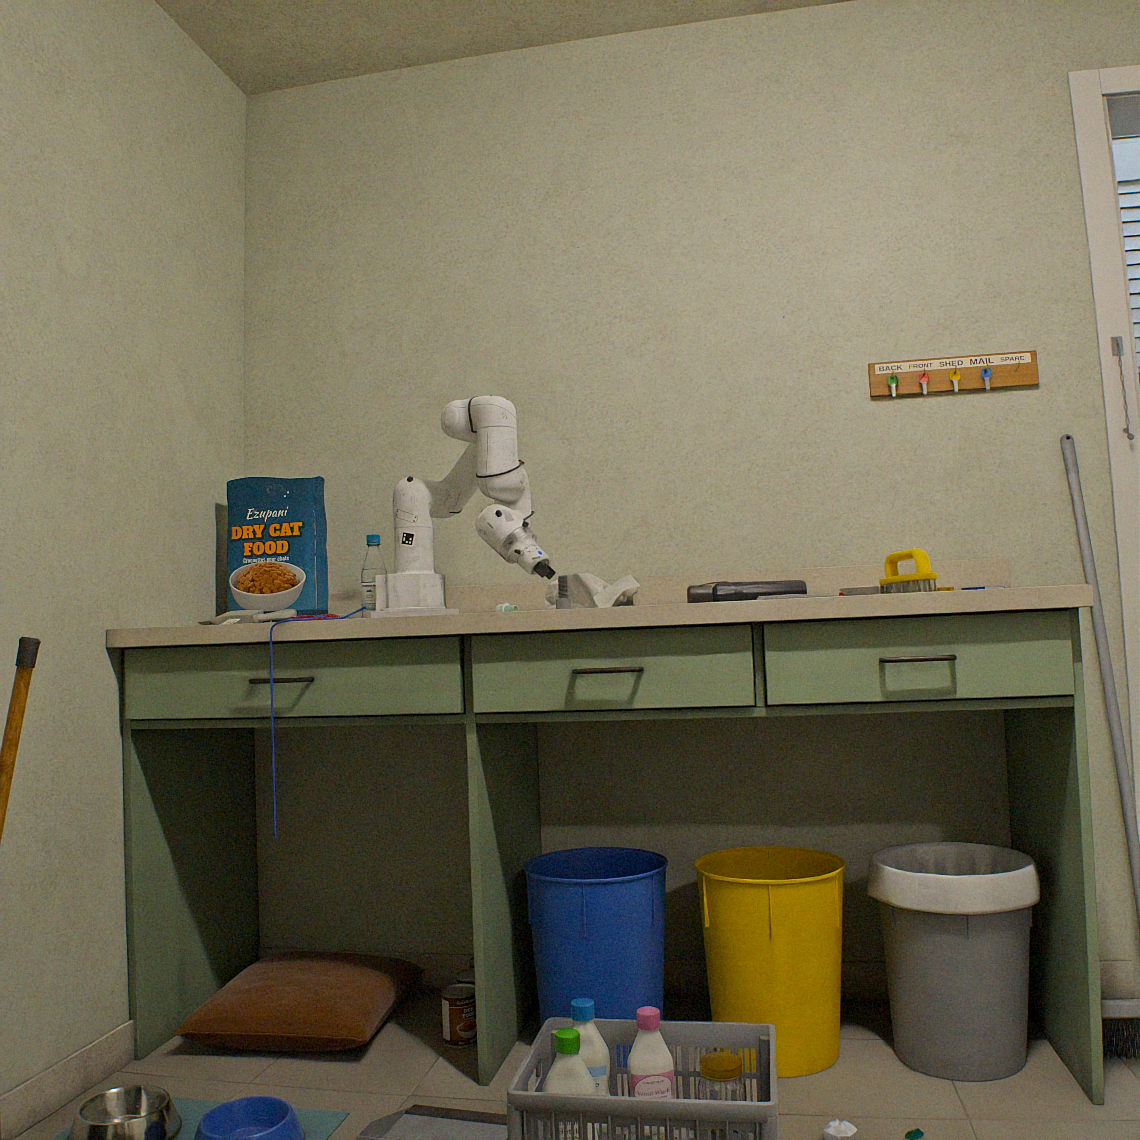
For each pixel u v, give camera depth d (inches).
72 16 74.59
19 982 64.60
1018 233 85.99
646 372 91.74
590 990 71.83
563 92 95.40
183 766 84.37
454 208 96.74
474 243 96.05
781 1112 63.89
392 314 97.21
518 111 96.18
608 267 93.20
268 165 101.27
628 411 91.81
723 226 91.30
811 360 88.82
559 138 95.12
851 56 90.05
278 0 87.15
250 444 99.26
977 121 87.36
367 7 88.95
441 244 96.73
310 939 94.25
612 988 71.83
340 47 94.91
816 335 88.89
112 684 76.80
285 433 98.57
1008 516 84.52
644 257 92.57
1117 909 80.46
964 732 83.97
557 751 90.83
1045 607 62.92
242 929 92.11
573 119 94.98
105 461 77.36
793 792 86.44
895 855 76.88
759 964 69.56
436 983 91.06
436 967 91.17
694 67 92.96
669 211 92.42
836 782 85.78
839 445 87.80
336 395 97.77
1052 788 69.58
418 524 77.25
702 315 91.09
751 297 90.31
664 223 92.43
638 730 89.51
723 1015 71.72
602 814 89.60
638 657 69.08
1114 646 82.05
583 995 71.94
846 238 88.97
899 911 69.80
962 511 85.31
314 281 99.18
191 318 90.67
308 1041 74.71
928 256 87.41
